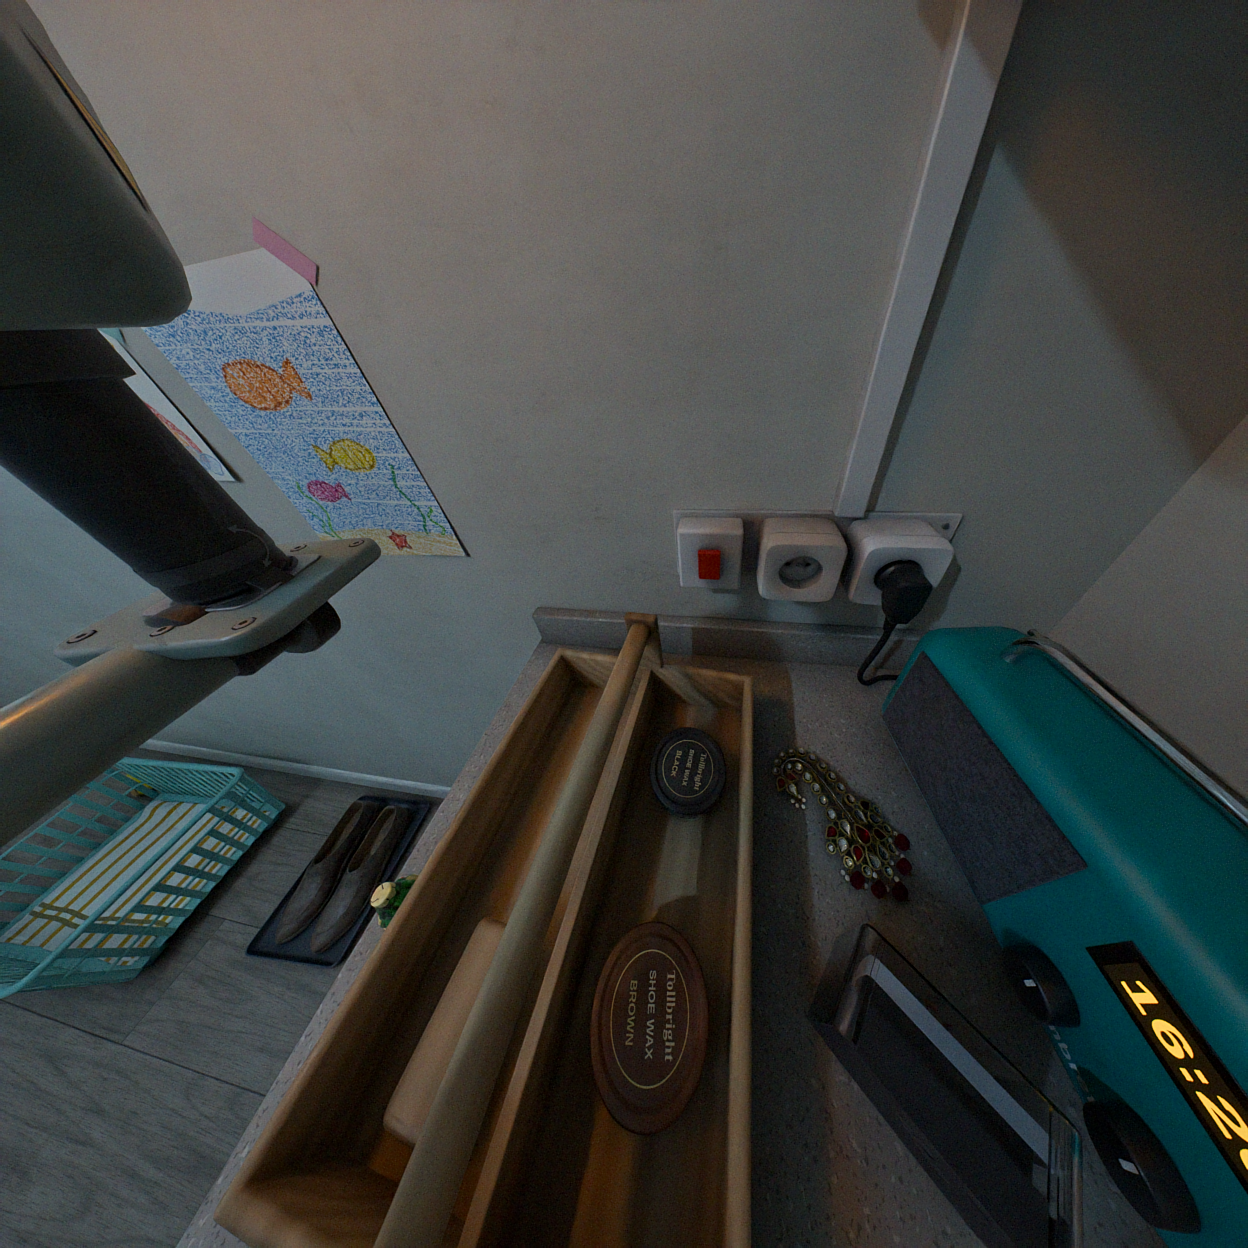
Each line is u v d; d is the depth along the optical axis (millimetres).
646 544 364
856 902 242
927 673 261
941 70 162
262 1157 140
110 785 1146
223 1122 621
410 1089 165
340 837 971
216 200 233
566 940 191
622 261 225
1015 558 317
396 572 448
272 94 199
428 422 313
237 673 109
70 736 78
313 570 120
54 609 665
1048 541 303
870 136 180
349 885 858
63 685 82
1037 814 179
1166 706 266
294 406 319
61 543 518
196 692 98
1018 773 192
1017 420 250
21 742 73
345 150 210
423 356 278
